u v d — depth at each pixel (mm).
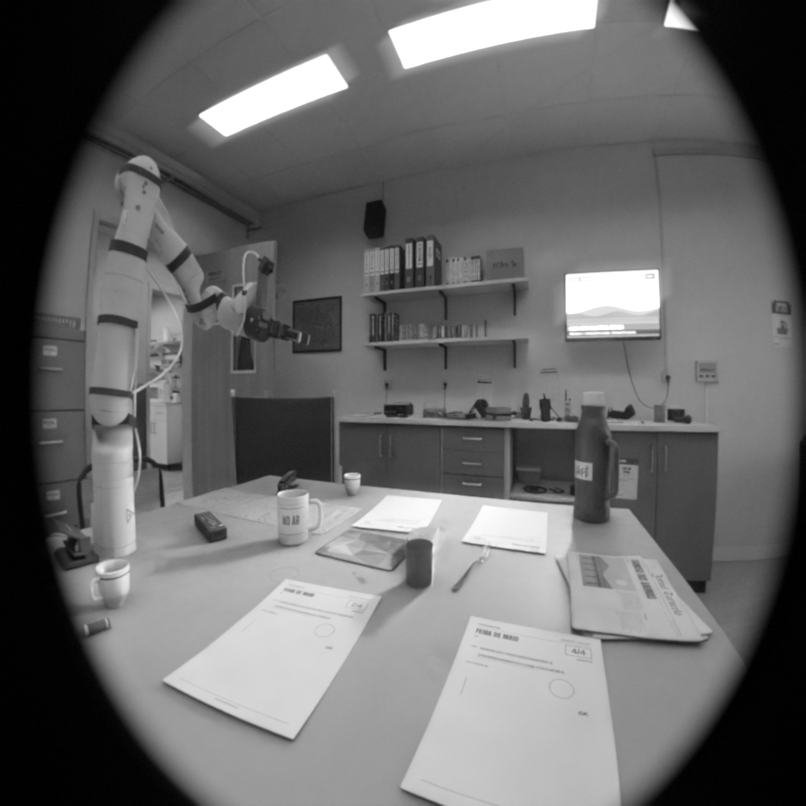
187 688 388
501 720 377
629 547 818
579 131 2632
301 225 3737
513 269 2761
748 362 2403
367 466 2801
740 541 2406
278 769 311
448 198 3202
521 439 2946
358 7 1722
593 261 2799
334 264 3596
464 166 3153
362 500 1222
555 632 523
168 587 618
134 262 725
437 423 2589
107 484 694
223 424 3009
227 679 417
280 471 1858
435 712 391
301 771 312
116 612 512
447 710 394
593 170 2791
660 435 2126
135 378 766
